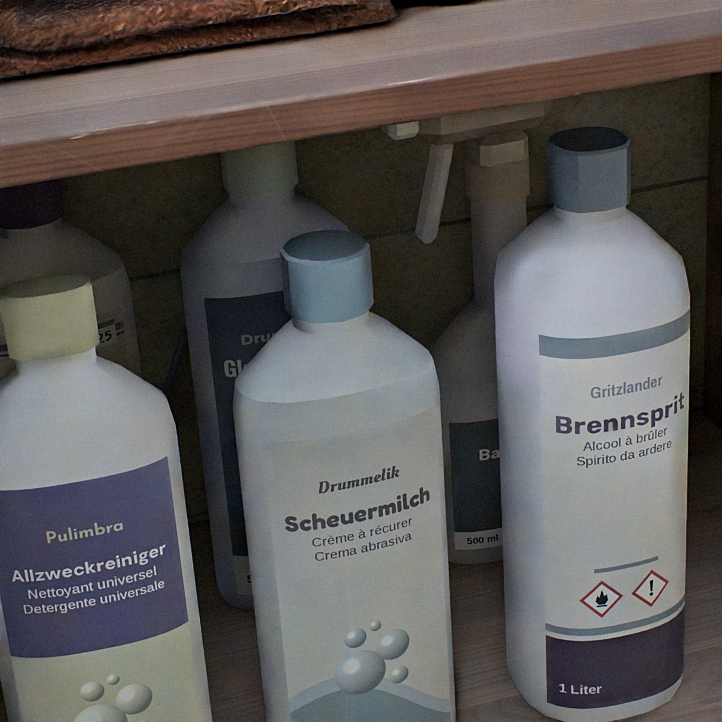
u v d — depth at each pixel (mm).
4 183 590
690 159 1013
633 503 765
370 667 758
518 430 766
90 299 678
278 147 821
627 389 739
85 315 677
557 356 732
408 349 716
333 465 712
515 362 752
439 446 738
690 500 990
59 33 643
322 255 690
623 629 792
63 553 697
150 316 952
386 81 619
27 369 681
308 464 709
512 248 757
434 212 866
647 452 756
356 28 684
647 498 766
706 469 1020
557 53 637
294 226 838
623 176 727
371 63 640
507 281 747
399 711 773
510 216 875
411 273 989
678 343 743
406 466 724
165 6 651
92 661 721
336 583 735
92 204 916
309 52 658
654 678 810
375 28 682
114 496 693
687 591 909
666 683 815
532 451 762
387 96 619
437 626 766
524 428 762
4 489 683
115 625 716
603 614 786
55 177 595
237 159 821
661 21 666
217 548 909
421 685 773
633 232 735
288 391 699
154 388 709
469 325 899
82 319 676
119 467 689
